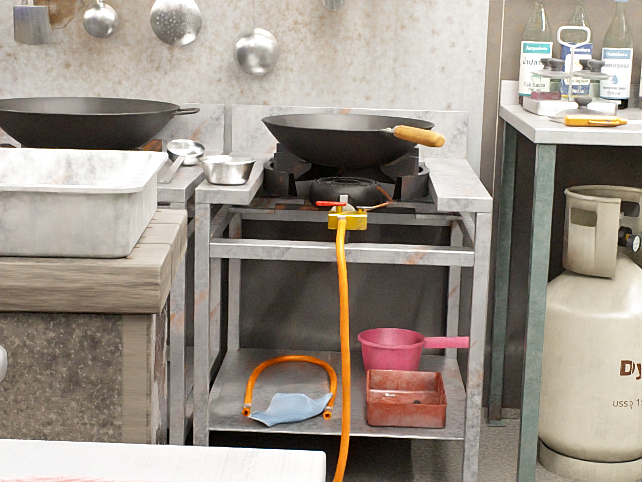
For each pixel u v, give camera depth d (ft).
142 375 3.477
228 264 10.330
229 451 2.330
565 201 10.118
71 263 3.377
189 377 9.434
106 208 3.397
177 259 3.922
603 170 10.057
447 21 9.862
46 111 9.656
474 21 9.854
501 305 10.216
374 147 8.592
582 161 10.050
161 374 4.148
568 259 9.088
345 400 7.681
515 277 10.257
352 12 9.877
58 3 9.945
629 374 8.835
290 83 10.005
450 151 9.963
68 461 2.258
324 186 8.968
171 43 9.828
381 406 8.393
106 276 3.383
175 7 9.924
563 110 8.440
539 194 7.980
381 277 10.301
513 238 10.194
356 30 9.903
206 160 8.261
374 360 9.510
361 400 8.991
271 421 8.355
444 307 10.330
